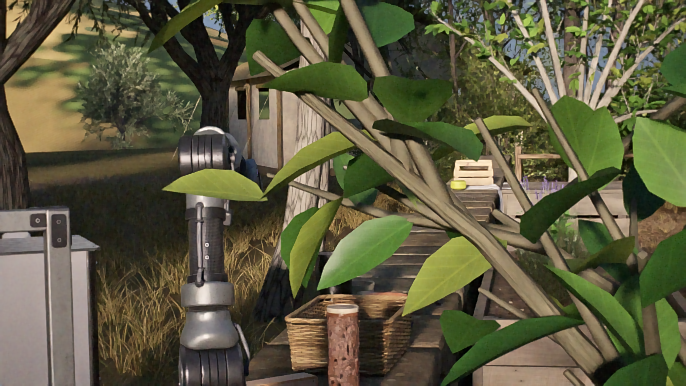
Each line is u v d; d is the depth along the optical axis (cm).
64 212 152.8
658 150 69.4
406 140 60.6
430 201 60.7
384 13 63.9
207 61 1286.4
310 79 58.9
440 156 64.5
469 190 864.9
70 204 1645.0
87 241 403.2
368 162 64.8
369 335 257.2
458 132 56.4
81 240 406.7
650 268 41.5
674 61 75.9
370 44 59.8
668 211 1481.7
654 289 42.0
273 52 69.2
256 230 1197.3
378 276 418.8
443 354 300.8
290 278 83.2
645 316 45.7
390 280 407.4
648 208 88.5
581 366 60.0
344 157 90.2
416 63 1621.3
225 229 1206.8
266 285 738.7
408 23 62.4
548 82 1133.8
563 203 51.2
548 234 54.3
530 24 1162.5
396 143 61.6
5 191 665.2
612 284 72.6
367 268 81.9
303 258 82.8
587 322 55.1
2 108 662.0
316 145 64.1
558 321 55.7
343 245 83.2
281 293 732.7
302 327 260.3
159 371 581.8
